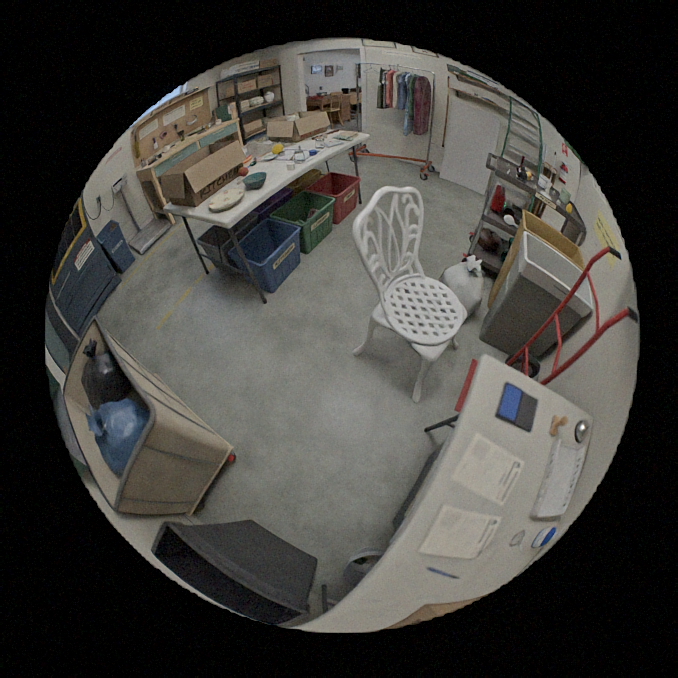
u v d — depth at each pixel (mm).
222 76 1553
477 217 2274
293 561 779
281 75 2180
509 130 1676
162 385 1226
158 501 679
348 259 1941
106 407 631
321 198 1903
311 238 1885
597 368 670
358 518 1089
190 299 1813
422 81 1500
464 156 2320
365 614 326
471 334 1595
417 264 1220
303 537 1033
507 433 589
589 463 439
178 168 1154
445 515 488
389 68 1665
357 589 398
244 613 277
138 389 631
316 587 851
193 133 2089
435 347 1102
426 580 392
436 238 2068
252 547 714
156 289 1901
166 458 696
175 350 1591
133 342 1634
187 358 1559
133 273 2060
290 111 2877
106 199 1610
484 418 618
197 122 2117
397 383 1453
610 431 380
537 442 560
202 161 1038
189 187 1074
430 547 445
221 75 1520
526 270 963
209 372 1508
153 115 1213
